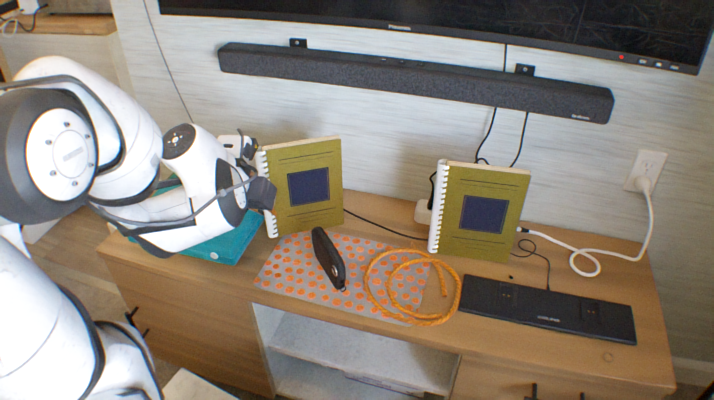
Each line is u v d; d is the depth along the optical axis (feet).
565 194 3.479
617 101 2.933
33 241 5.933
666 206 3.265
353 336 3.726
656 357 2.627
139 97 4.161
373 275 3.208
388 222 3.667
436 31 2.758
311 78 3.240
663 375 2.522
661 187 3.190
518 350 2.720
